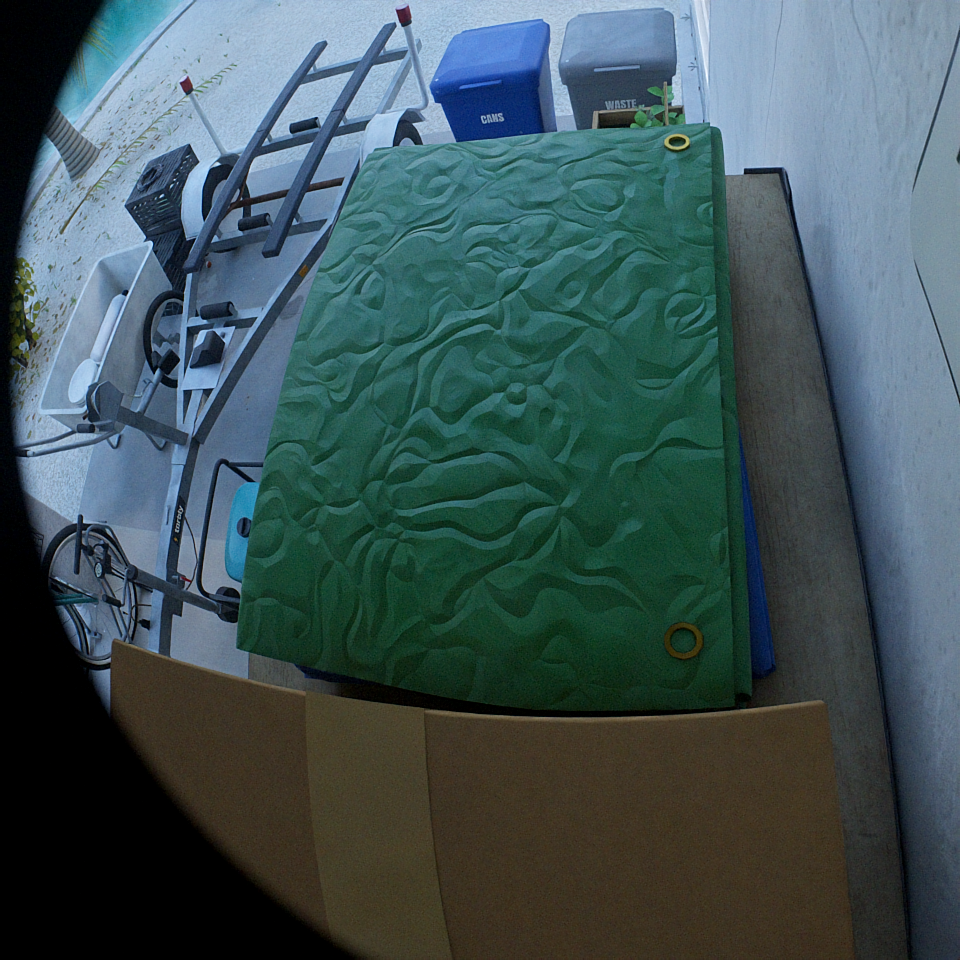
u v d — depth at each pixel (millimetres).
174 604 1501
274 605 273
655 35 2399
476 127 2509
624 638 279
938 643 272
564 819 145
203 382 1932
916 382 300
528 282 384
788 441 436
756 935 125
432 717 160
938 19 225
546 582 291
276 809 130
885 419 351
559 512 309
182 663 153
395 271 389
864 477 398
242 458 2244
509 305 375
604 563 297
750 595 337
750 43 727
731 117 998
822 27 400
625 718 166
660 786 153
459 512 306
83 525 1514
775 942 123
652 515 312
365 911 114
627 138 460
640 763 157
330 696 158
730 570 309
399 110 2911
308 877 117
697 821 147
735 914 129
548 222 411
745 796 152
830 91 403
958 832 222
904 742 311
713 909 130
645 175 434
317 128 2811
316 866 121
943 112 206
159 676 146
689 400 349
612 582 293
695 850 142
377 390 341
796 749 161
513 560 295
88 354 2009
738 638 290
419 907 120
